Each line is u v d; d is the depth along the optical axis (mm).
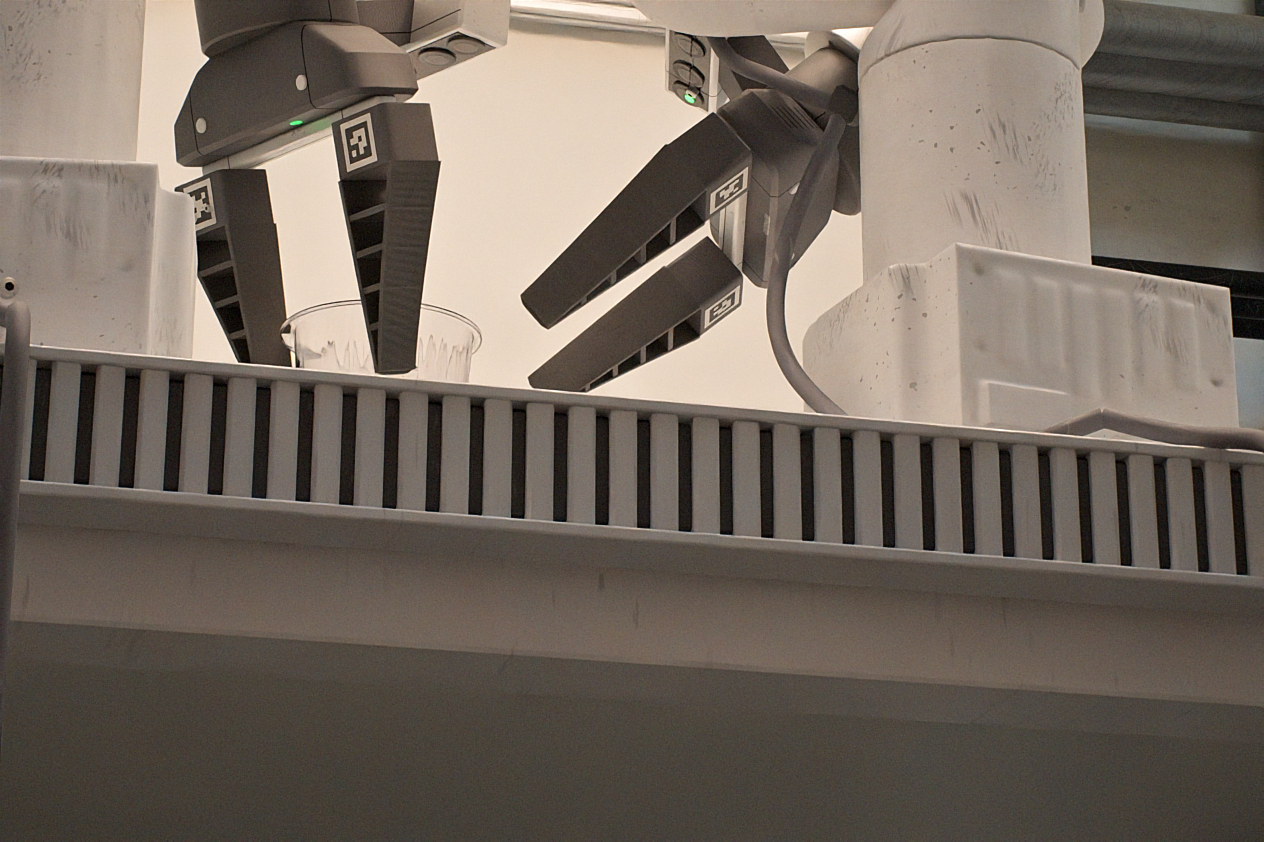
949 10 1110
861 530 933
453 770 1319
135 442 894
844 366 1063
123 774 1333
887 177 1105
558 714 1224
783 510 930
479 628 938
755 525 926
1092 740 1256
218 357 1976
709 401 2043
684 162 1170
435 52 1242
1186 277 2860
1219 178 3152
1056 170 1096
